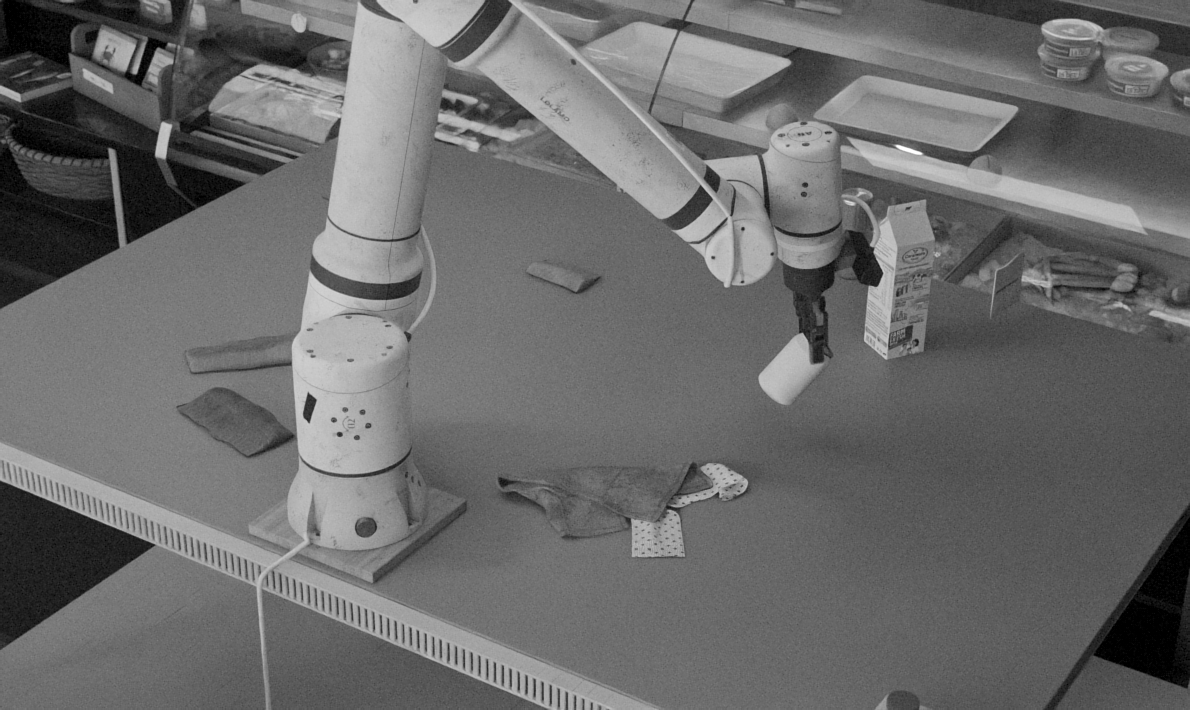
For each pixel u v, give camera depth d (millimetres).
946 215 4440
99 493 2988
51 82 5117
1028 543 2911
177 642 3724
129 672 3647
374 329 2804
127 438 3116
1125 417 3224
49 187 5282
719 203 2697
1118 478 3067
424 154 2803
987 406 3246
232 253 3674
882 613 2758
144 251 3674
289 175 3975
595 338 3419
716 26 4351
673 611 2753
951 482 3048
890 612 2760
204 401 3180
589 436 3144
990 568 2855
